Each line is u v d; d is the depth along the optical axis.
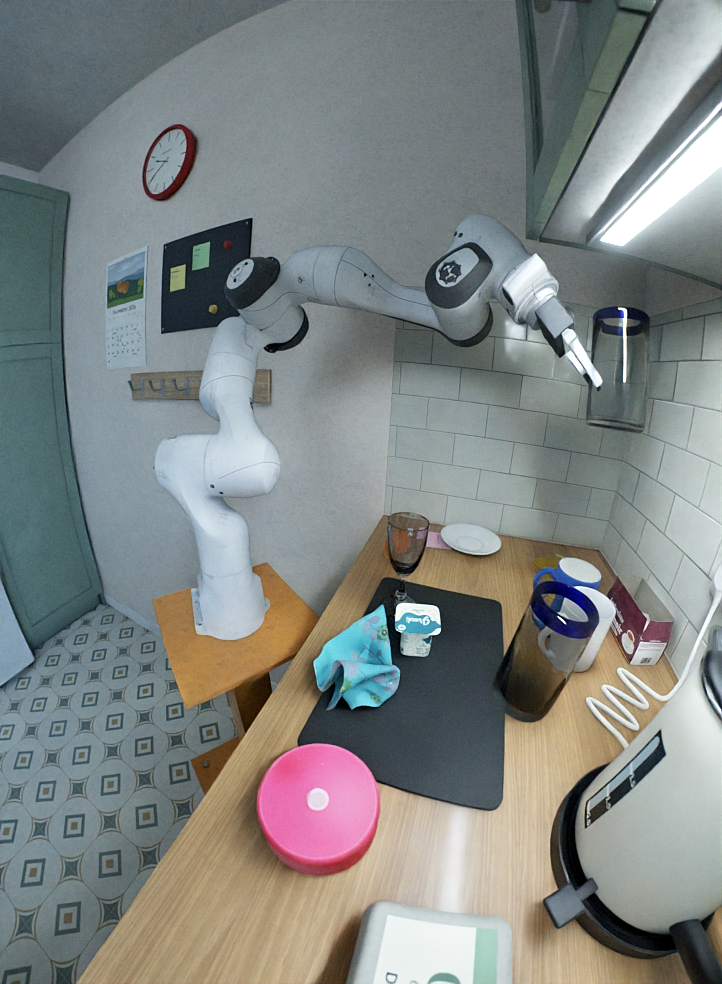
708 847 0.080
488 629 0.486
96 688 1.093
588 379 0.417
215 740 1.037
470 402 0.759
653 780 0.133
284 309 0.601
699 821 0.090
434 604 0.545
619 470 0.683
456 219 0.651
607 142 0.152
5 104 0.503
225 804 0.229
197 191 0.802
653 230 0.243
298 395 0.890
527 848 0.196
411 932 0.114
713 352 0.346
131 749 0.900
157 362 1.015
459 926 0.115
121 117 0.783
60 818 0.561
